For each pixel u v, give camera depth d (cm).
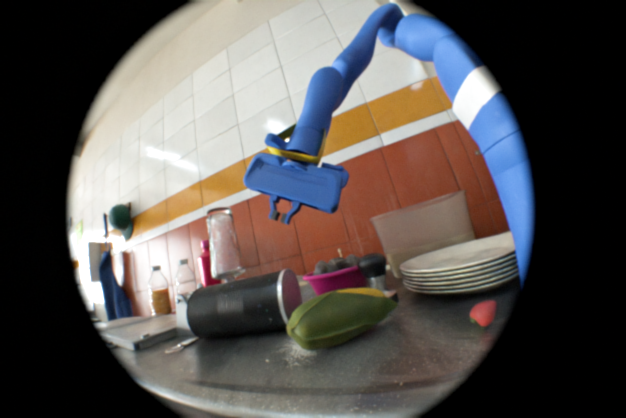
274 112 96.9
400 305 31.6
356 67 42.6
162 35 141.8
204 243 91.7
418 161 71.0
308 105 40.2
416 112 72.8
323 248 80.8
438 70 23.8
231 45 116.1
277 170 40.4
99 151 178.0
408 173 71.9
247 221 95.6
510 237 31.0
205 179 109.0
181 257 109.8
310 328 21.9
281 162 40.1
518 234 17.9
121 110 167.9
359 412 12.0
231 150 104.4
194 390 18.5
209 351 30.6
